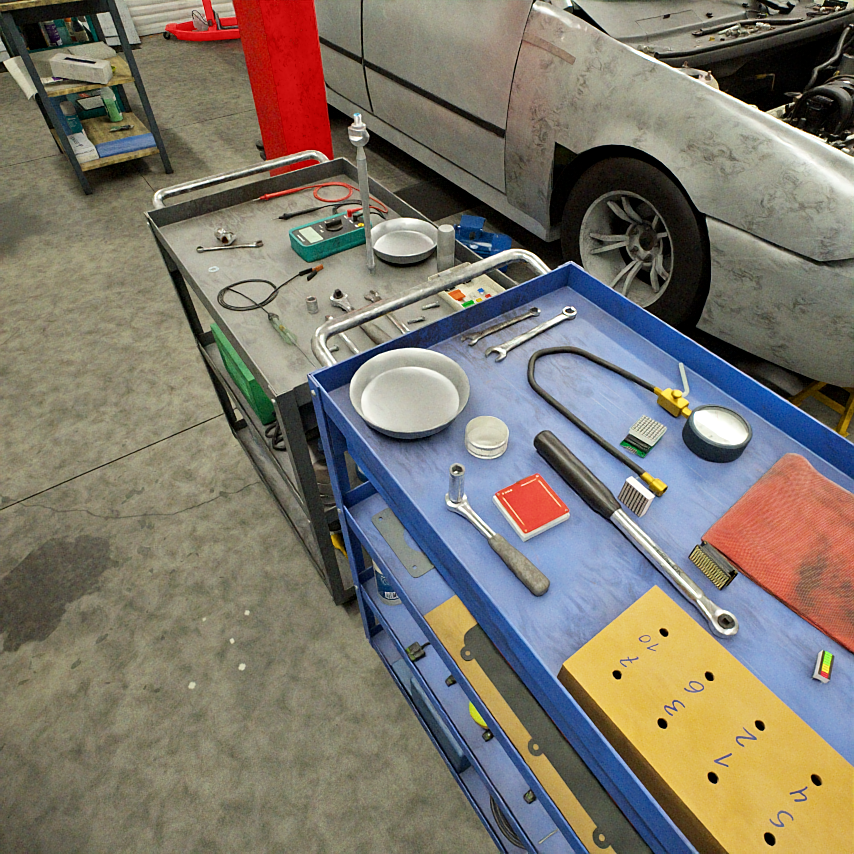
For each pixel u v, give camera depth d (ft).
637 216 6.790
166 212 4.189
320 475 3.784
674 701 1.500
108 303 8.125
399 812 4.052
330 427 2.506
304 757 4.287
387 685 4.629
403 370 2.509
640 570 1.917
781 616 1.808
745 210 5.322
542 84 6.671
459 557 1.806
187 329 7.719
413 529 2.277
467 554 1.962
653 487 2.101
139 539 5.550
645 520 2.048
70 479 6.049
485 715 2.369
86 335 7.648
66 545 5.511
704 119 5.382
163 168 11.040
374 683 4.640
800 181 4.940
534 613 1.820
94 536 5.575
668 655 1.580
